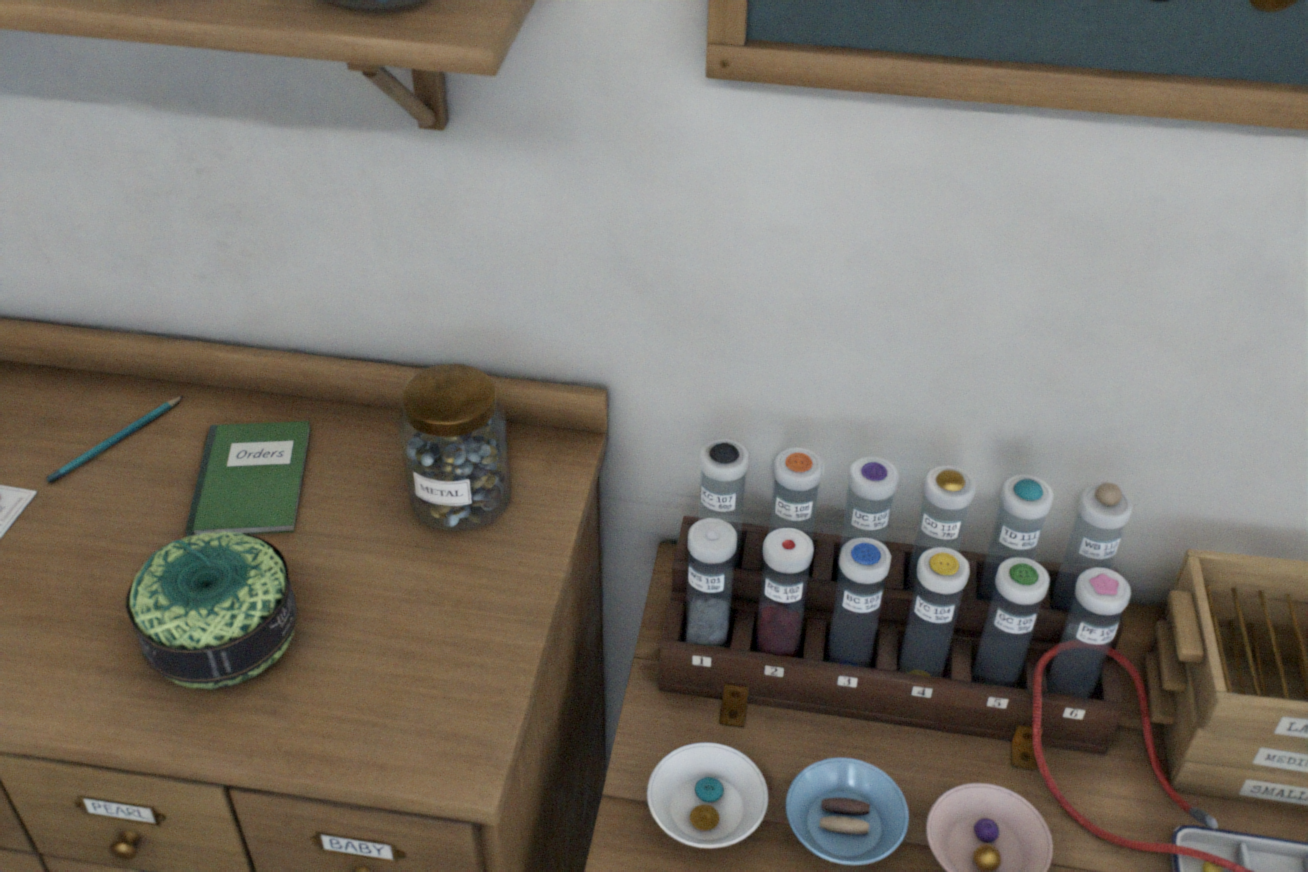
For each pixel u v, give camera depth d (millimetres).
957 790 1150
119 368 1335
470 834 1021
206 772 1017
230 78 1125
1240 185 1041
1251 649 1274
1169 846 1111
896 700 1205
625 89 1072
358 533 1189
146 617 1020
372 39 899
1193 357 1151
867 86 1012
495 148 1127
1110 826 1156
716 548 1144
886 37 998
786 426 1275
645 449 1324
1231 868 1101
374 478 1239
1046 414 1216
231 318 1300
